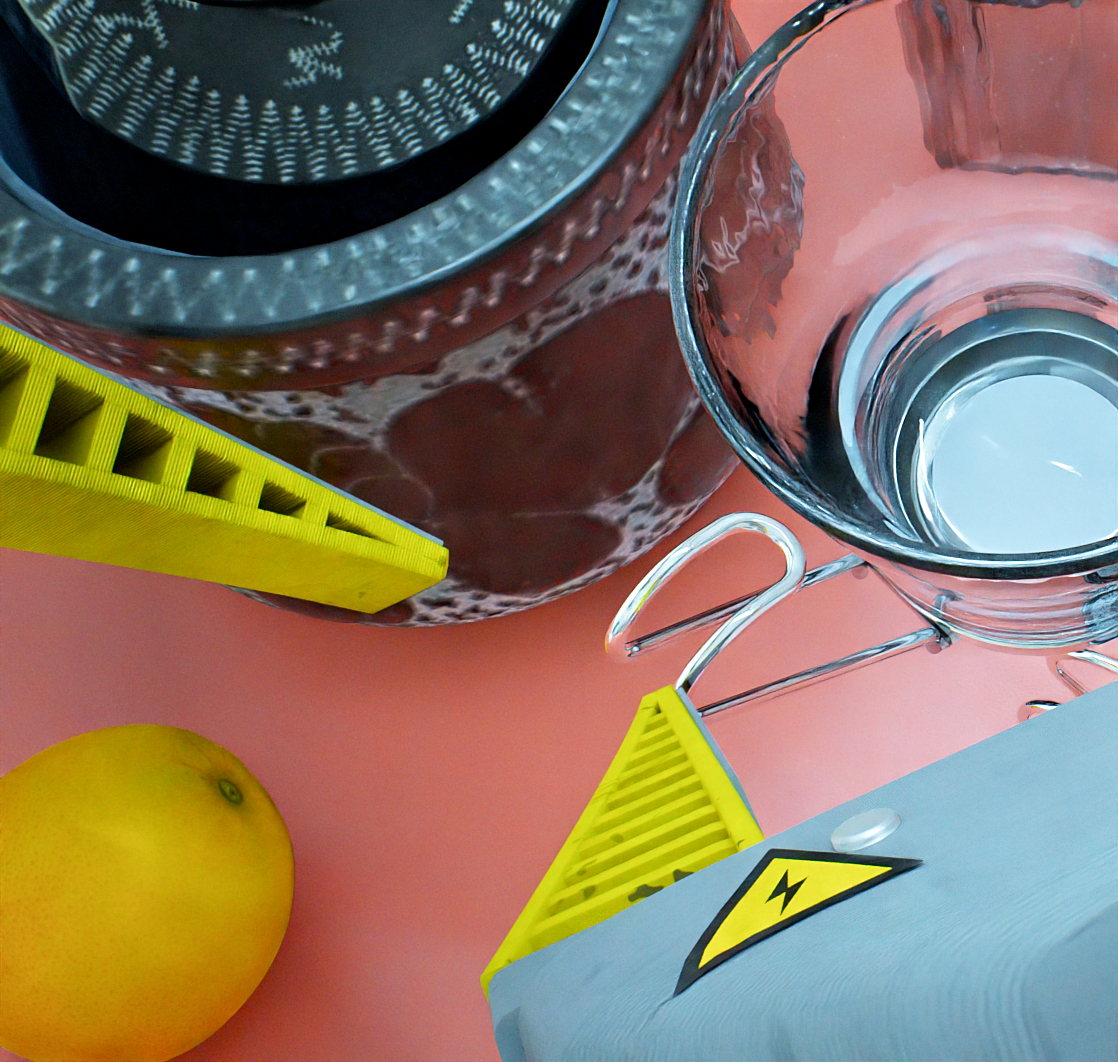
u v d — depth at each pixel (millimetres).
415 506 546
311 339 482
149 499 297
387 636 621
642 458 566
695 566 625
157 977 537
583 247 500
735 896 223
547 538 567
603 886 270
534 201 486
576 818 600
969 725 605
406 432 525
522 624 621
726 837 272
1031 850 209
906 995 201
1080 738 229
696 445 578
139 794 539
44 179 558
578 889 270
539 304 513
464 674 616
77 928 530
